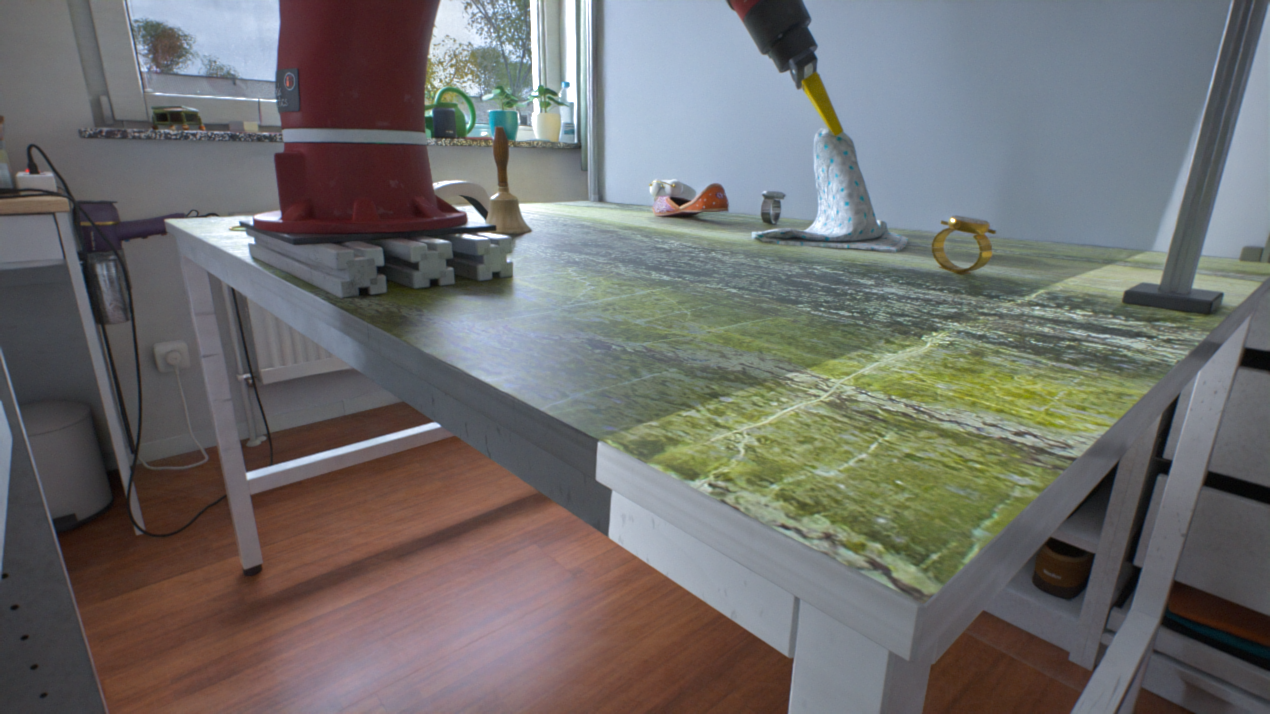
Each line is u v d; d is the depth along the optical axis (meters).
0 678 0.568
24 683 0.580
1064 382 0.361
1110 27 0.890
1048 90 0.957
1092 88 0.918
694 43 1.427
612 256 0.796
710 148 1.450
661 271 0.695
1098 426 0.301
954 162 1.074
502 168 1.007
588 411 0.311
